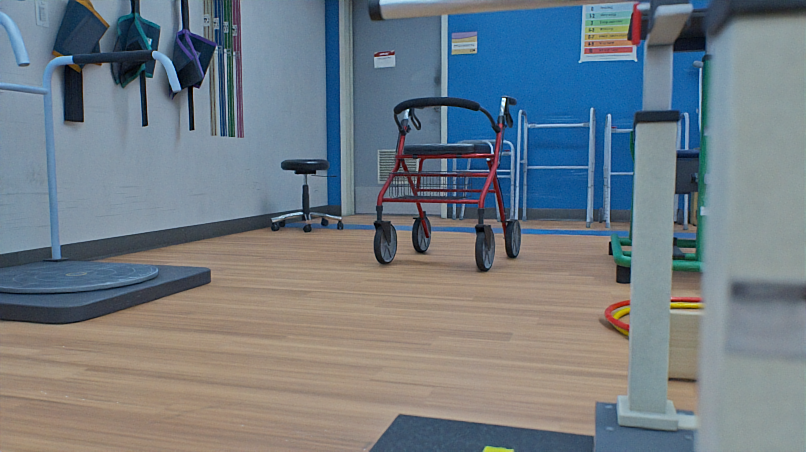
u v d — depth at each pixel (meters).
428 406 1.293
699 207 2.467
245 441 1.132
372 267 3.049
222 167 4.430
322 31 5.951
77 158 3.200
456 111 5.722
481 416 1.241
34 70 2.945
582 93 5.401
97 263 2.689
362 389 1.392
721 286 0.335
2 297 2.105
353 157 6.194
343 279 2.732
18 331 1.891
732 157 0.325
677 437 1.128
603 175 5.412
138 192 3.629
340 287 2.554
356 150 6.192
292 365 1.561
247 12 4.692
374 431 1.173
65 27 3.013
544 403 1.307
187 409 1.282
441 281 2.677
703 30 2.465
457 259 3.297
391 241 3.189
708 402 0.362
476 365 1.556
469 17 5.614
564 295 2.383
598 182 5.429
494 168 2.994
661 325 1.157
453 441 1.117
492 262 2.987
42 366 1.560
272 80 5.072
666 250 1.143
